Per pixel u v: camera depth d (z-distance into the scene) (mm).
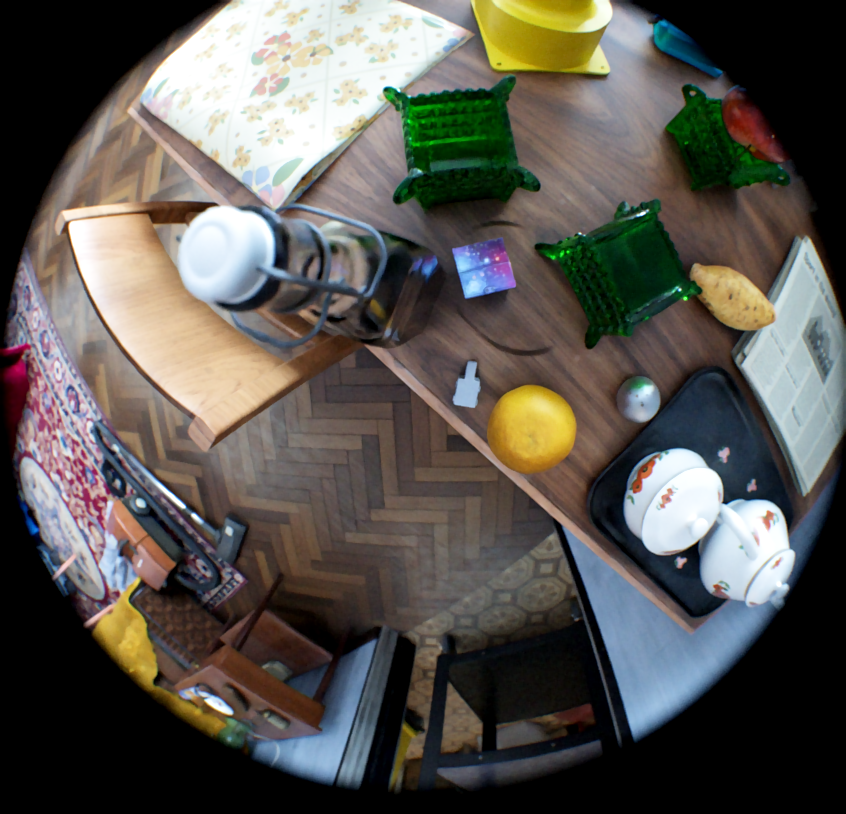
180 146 328
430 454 1154
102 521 1443
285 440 1197
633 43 255
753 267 288
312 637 1375
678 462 275
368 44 287
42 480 1519
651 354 320
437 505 1181
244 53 296
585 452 343
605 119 284
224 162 312
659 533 259
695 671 323
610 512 348
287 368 394
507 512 1162
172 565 1202
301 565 1290
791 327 273
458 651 1303
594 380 331
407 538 1214
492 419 287
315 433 1181
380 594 1275
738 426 317
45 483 1516
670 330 314
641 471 299
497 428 277
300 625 1366
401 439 1153
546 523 1157
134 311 314
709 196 283
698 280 279
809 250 252
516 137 299
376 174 318
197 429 276
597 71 267
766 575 217
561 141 295
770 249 280
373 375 1128
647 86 267
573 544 896
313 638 1375
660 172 287
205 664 813
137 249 361
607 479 342
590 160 295
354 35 285
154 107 303
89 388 1290
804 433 288
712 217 287
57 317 1260
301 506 1236
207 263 72
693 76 251
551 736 1372
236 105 296
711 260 296
